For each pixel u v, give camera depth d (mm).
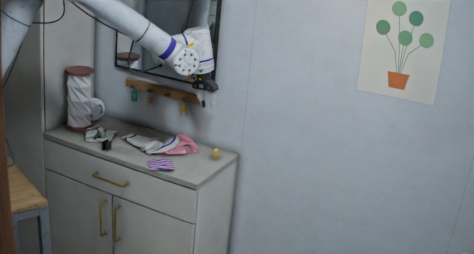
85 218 2417
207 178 2147
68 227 2490
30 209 1745
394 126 2044
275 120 2263
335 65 2084
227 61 2288
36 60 2292
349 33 2026
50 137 2375
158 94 2472
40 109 2360
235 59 2268
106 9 1795
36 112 2378
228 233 2497
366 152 2122
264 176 2358
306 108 2187
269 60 2202
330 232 2288
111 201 2312
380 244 2199
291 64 2164
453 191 2003
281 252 2426
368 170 2138
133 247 2328
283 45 2157
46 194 2507
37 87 2333
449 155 1975
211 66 2169
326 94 2133
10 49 1822
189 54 1956
